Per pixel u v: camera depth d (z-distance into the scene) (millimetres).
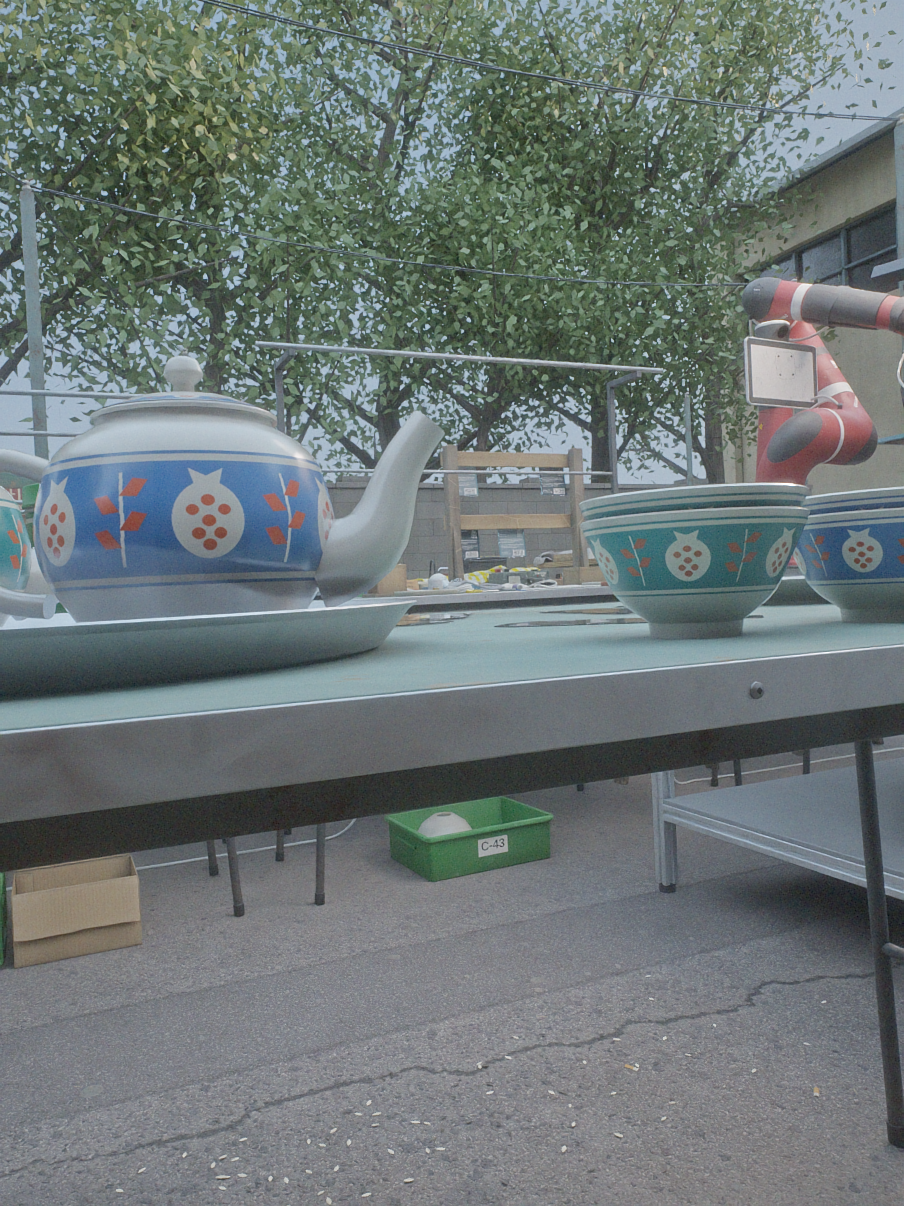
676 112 11941
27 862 246
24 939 1925
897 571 443
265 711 237
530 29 12214
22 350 10492
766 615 597
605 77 12844
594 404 13386
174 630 296
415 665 335
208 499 345
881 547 440
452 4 12550
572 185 12335
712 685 297
